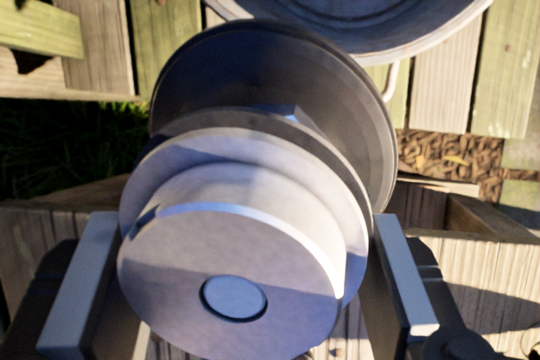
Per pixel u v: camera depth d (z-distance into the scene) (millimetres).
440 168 1125
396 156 111
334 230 79
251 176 71
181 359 349
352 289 92
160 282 73
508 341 372
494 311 361
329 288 75
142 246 68
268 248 69
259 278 73
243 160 73
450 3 417
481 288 352
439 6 442
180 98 97
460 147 1111
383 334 90
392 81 432
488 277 349
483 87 608
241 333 81
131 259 69
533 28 587
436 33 375
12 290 316
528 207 1183
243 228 66
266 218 66
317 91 97
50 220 301
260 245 68
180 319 78
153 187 75
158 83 97
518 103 620
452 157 1115
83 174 1031
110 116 994
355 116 101
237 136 70
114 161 1023
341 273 78
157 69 563
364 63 378
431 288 91
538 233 1213
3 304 326
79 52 538
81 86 561
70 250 84
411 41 385
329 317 79
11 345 68
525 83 611
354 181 84
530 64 603
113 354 74
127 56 555
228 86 95
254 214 65
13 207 298
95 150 987
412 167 1118
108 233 83
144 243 67
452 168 1128
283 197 71
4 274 312
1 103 901
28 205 305
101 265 77
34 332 70
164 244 68
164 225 65
